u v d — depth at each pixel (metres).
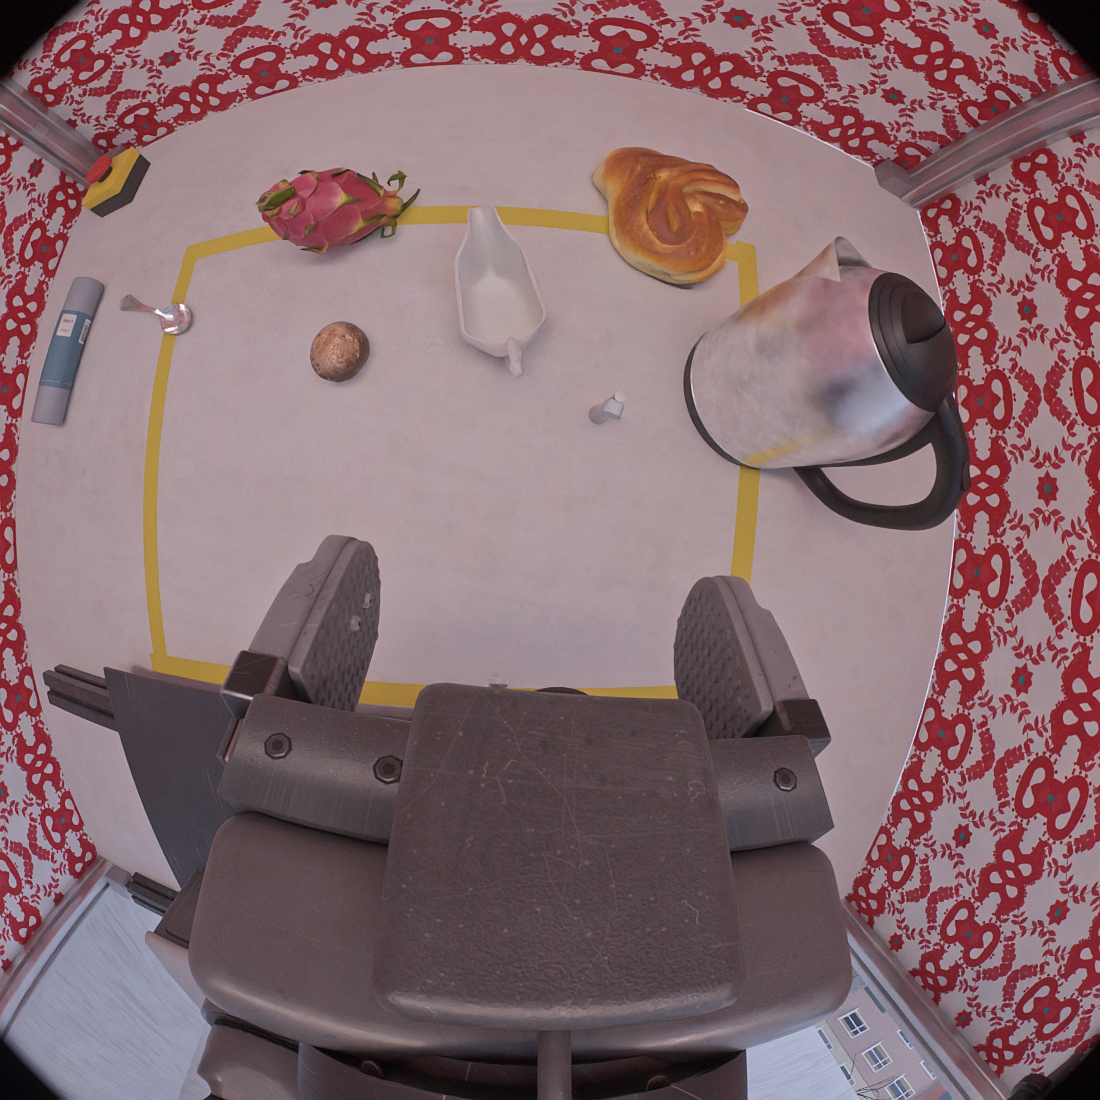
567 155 0.321
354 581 0.106
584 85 0.307
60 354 0.244
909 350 0.163
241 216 0.293
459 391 0.344
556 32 0.240
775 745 0.070
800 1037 0.510
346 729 0.063
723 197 0.295
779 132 0.331
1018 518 0.310
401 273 0.325
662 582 0.379
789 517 0.384
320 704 0.088
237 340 0.315
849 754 0.430
